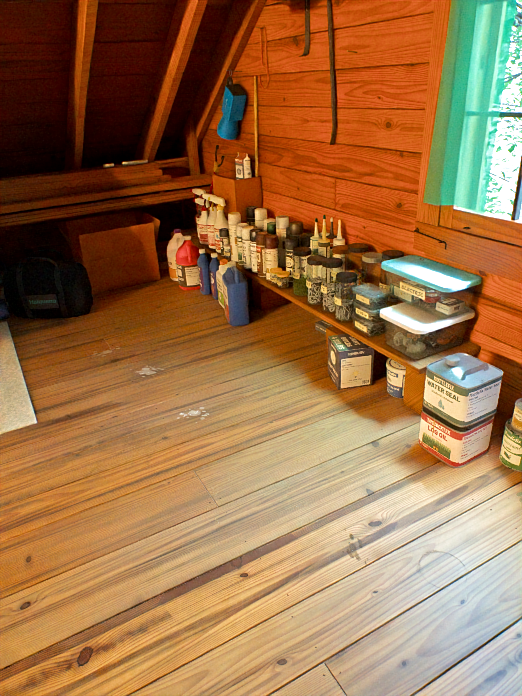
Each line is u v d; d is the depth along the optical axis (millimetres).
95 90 2823
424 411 1604
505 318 1682
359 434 1733
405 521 1387
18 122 2870
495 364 1765
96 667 1077
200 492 1524
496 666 1040
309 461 1624
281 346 2334
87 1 2051
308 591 1212
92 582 1263
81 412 1934
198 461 1650
